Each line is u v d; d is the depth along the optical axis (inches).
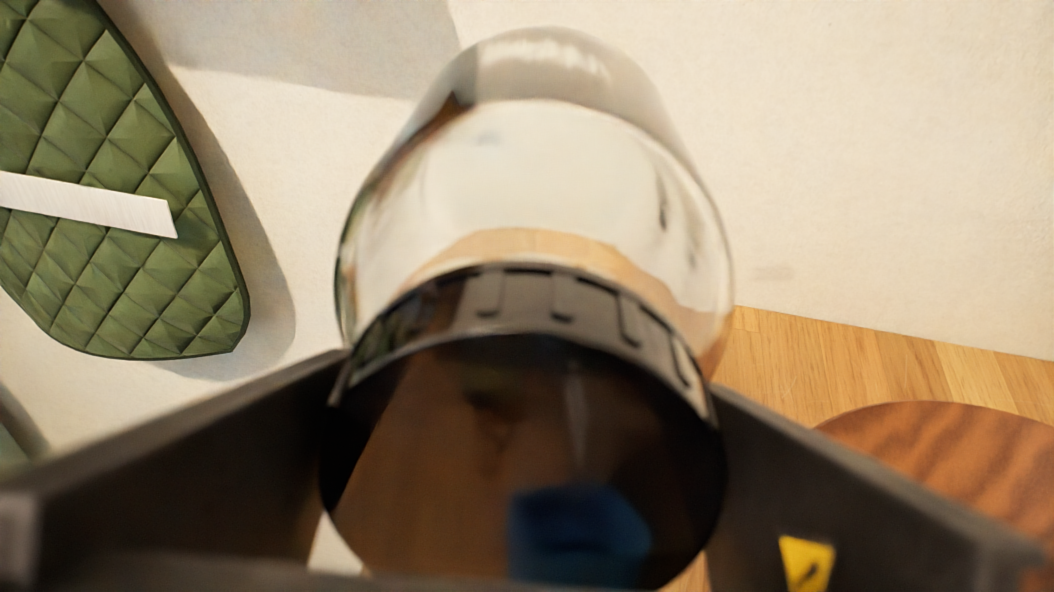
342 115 17.64
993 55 13.72
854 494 2.43
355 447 3.54
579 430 3.39
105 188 18.10
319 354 4.21
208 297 20.47
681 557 3.79
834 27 13.94
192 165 17.99
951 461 13.42
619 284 3.67
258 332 24.53
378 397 3.36
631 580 3.91
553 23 14.99
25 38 15.40
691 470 3.48
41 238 19.53
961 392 17.39
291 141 18.51
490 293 3.38
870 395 17.12
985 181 15.54
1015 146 14.87
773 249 17.90
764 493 3.24
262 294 23.07
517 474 3.56
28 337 27.70
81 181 17.99
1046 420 16.91
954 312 18.15
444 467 3.57
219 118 18.45
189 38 16.97
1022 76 13.88
